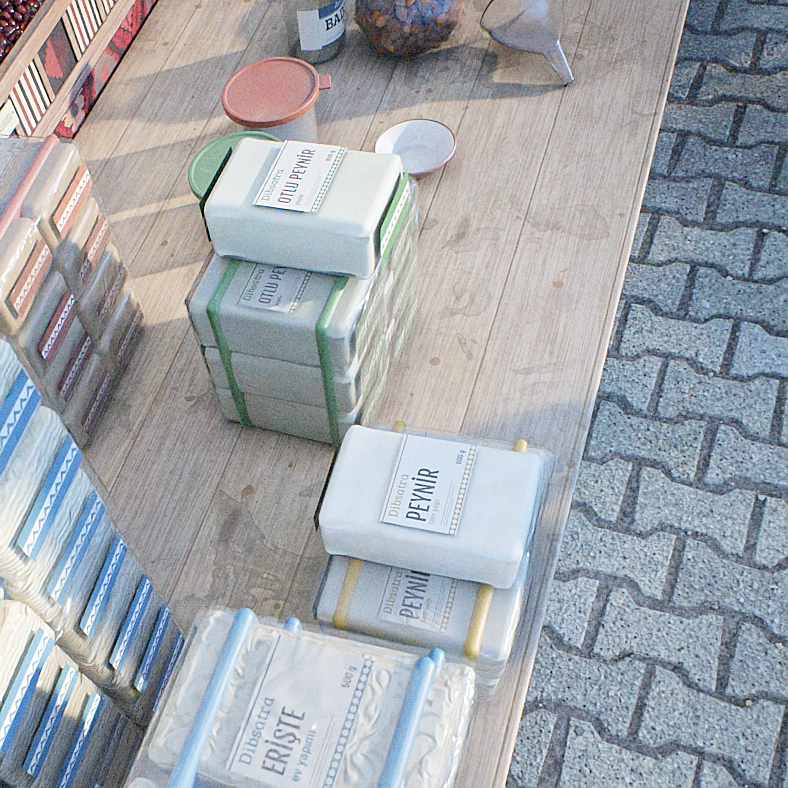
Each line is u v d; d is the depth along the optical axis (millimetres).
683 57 2153
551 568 804
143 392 982
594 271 953
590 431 1718
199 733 457
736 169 1958
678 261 1873
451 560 643
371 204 706
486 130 1081
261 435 928
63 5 1133
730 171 1958
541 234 989
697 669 1472
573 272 957
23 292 772
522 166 1043
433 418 901
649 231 1923
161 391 978
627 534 1607
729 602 1515
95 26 1217
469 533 627
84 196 834
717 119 2036
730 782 1382
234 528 881
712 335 1769
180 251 1074
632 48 1104
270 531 872
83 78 1211
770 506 1582
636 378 1753
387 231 723
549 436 868
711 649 1484
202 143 1160
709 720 1432
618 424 1712
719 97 2072
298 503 882
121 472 936
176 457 933
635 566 1573
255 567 856
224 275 781
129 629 673
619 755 1431
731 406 1688
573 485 840
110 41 1251
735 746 1407
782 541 1549
